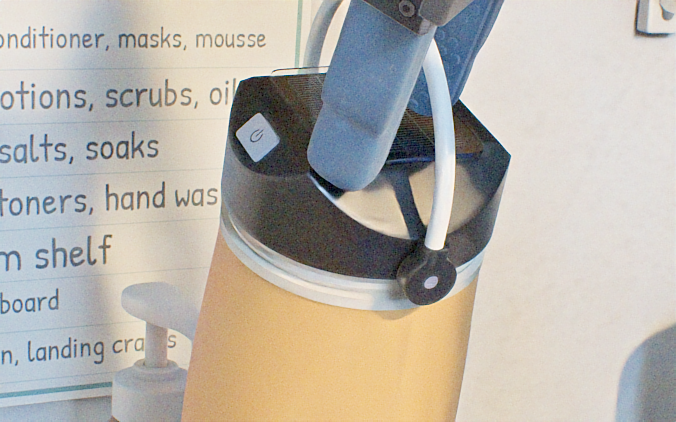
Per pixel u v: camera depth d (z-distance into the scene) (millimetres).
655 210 777
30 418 641
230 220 432
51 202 619
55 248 625
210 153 648
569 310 766
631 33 743
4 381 628
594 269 768
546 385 771
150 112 631
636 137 760
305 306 413
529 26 713
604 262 770
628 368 795
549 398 774
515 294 748
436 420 448
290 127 406
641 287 785
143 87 626
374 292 412
